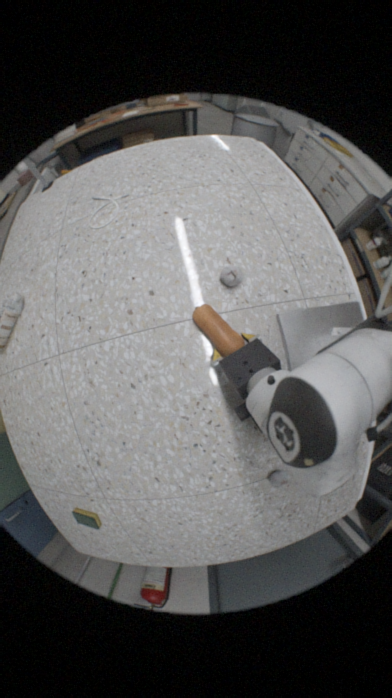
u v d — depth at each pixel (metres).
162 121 0.941
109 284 0.425
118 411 0.415
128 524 0.400
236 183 0.440
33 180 0.484
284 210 0.437
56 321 0.421
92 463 0.408
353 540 0.394
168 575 0.520
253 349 0.324
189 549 0.397
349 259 1.066
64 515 0.396
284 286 0.427
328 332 0.407
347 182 0.588
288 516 0.403
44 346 0.419
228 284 0.403
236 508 0.406
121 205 0.435
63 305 0.423
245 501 0.407
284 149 1.240
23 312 0.422
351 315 0.409
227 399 0.417
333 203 0.852
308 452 0.115
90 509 0.401
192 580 0.513
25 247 0.431
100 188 0.440
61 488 0.402
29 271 0.427
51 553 0.450
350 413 0.102
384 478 0.508
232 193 0.438
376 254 0.845
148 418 0.415
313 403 0.115
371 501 0.501
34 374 0.416
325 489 0.130
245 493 0.408
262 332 0.423
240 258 0.429
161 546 0.397
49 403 0.413
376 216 0.672
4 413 0.409
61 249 0.430
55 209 0.437
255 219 0.434
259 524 0.402
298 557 0.535
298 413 0.123
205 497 0.407
